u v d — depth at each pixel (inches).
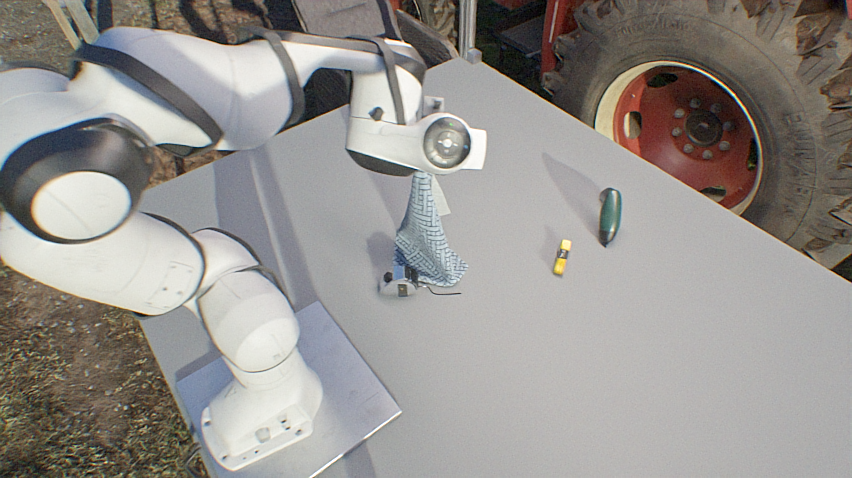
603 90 78.49
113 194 17.69
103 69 18.31
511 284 47.12
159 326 45.22
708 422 38.37
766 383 40.25
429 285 47.30
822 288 45.92
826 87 54.54
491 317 44.85
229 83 20.57
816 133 57.00
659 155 83.55
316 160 59.48
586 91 80.29
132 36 18.64
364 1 102.24
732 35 59.13
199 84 19.72
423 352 42.80
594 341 43.04
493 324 44.38
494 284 47.17
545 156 58.81
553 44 81.15
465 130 27.66
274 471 36.39
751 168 106.54
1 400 77.51
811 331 43.13
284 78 22.66
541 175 56.72
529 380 40.91
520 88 68.01
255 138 22.47
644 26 67.10
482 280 47.51
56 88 18.90
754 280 46.68
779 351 42.01
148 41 18.86
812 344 42.35
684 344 42.64
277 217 53.60
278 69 22.44
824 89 54.72
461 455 37.26
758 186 65.99
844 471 35.94
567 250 48.49
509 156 58.99
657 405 39.31
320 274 48.50
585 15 73.89
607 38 72.50
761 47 57.38
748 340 42.73
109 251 21.48
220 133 20.89
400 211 53.68
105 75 18.31
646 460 36.70
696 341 42.79
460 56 73.46
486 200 54.39
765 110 60.28
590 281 47.09
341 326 44.68
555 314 44.87
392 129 27.85
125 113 18.67
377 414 38.88
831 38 52.69
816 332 43.06
